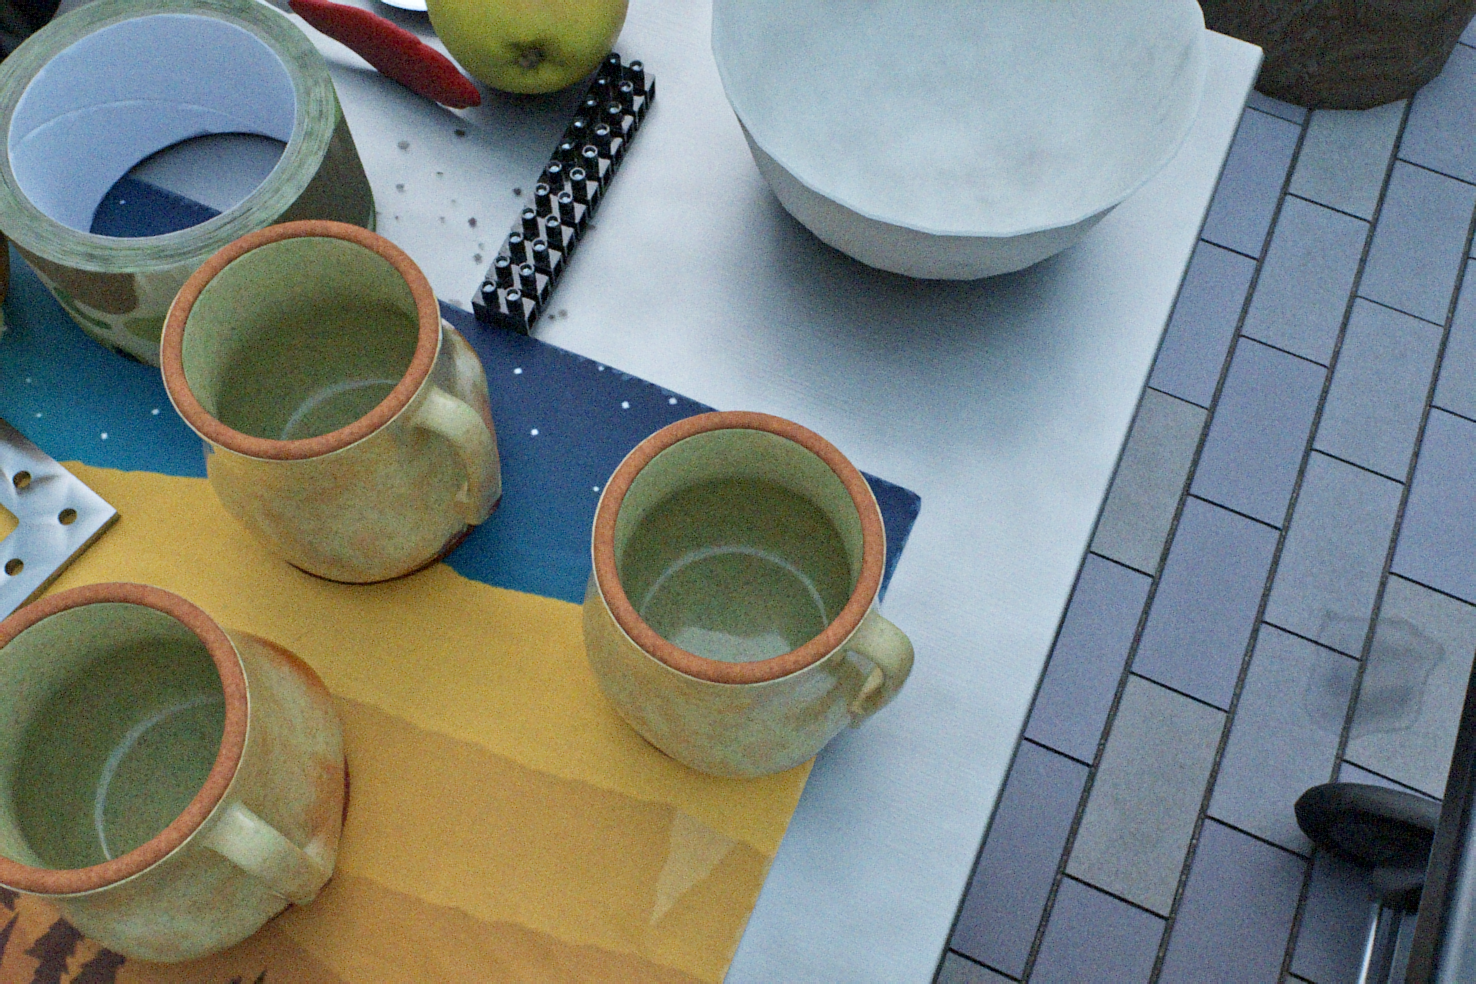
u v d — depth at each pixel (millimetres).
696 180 450
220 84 430
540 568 389
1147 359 425
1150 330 429
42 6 442
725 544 382
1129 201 450
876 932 351
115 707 352
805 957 348
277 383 390
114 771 353
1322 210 1509
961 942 1174
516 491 399
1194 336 1437
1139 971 1168
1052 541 398
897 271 405
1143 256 441
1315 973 1169
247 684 288
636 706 330
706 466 331
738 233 442
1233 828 1225
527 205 430
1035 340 427
